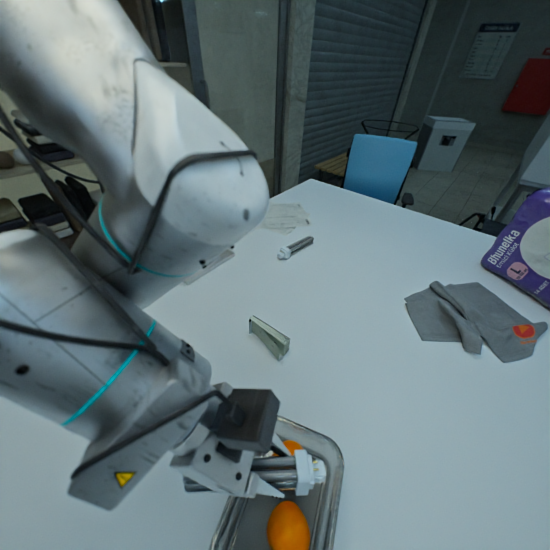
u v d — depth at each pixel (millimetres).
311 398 490
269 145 2437
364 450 428
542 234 659
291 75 2147
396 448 432
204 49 1601
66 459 402
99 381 172
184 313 635
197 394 181
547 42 4416
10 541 334
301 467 288
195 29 1488
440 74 5484
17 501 363
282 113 2341
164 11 1477
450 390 513
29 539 336
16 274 157
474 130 5566
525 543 352
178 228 161
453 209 3190
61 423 176
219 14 1578
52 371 160
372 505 376
